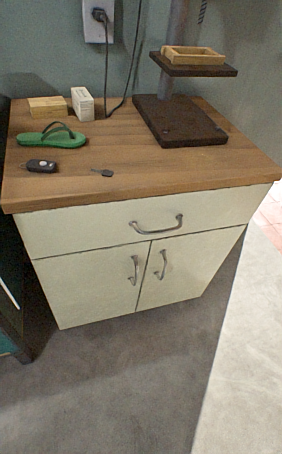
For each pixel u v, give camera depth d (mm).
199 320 1167
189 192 586
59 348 1030
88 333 1082
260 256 1464
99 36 678
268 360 1075
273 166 636
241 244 1514
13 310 823
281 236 1592
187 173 579
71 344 1045
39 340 1044
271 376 1034
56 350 1024
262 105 1044
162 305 1108
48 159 566
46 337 1055
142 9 695
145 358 1034
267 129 1151
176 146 645
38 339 1046
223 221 721
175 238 719
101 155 597
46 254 611
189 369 1022
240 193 642
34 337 1050
